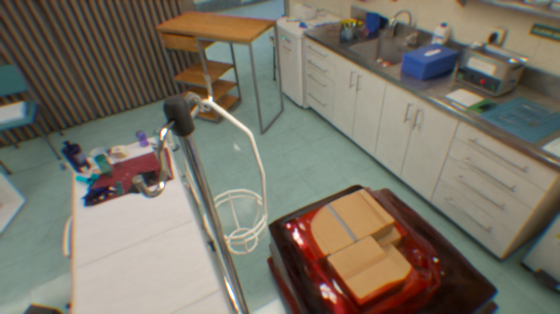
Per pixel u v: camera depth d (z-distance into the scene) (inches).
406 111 83.23
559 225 66.03
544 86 72.95
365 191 69.07
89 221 68.01
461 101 73.43
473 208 77.54
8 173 117.48
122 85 141.77
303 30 119.58
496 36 77.22
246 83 161.65
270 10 254.95
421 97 78.17
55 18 117.24
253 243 88.43
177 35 123.27
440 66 82.48
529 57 74.12
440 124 77.06
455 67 86.64
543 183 60.62
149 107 149.41
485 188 72.44
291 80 134.44
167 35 116.14
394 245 65.50
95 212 69.90
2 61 116.22
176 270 57.48
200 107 13.09
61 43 123.96
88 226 66.98
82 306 53.62
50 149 128.75
